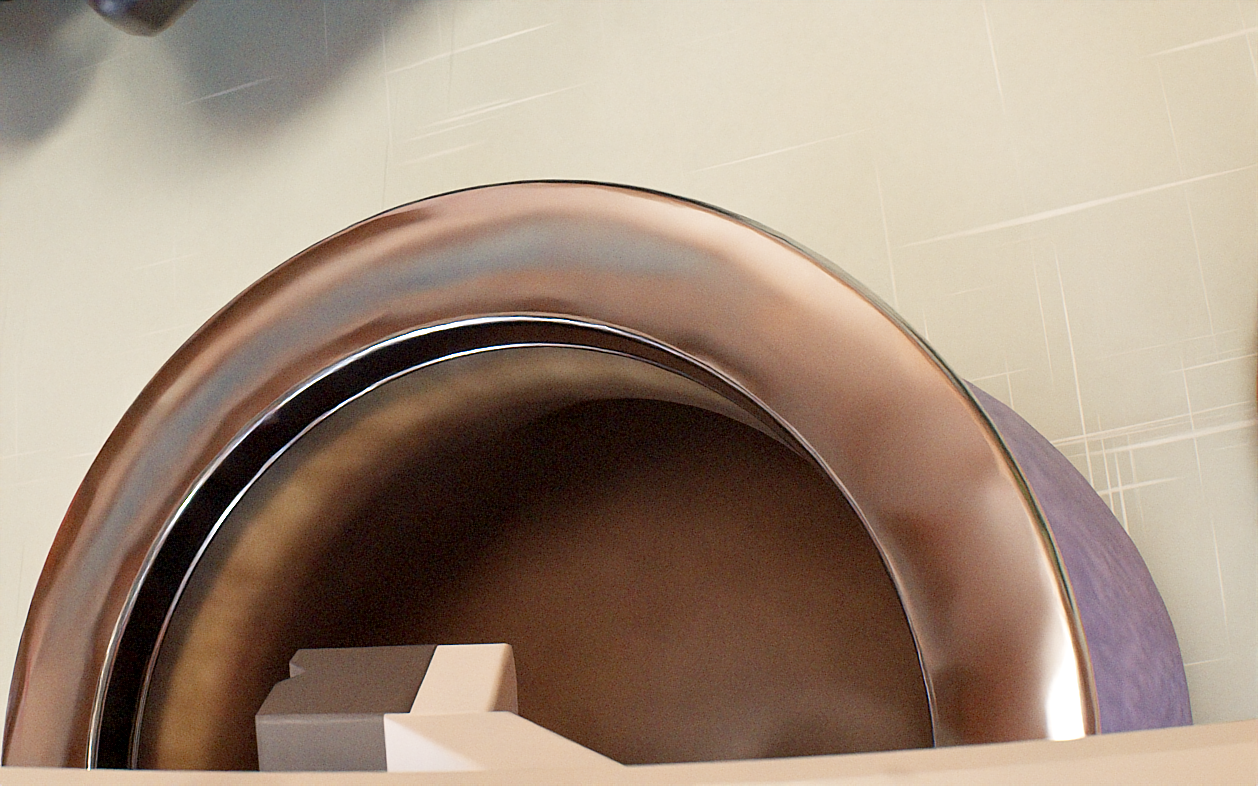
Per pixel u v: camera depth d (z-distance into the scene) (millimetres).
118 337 301
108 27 321
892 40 239
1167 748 68
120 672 157
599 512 204
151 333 297
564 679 210
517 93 270
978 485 119
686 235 136
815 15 246
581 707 210
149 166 307
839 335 127
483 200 147
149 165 307
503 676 117
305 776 77
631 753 210
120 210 308
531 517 202
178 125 306
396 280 149
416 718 109
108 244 307
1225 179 208
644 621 210
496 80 273
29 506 302
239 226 293
